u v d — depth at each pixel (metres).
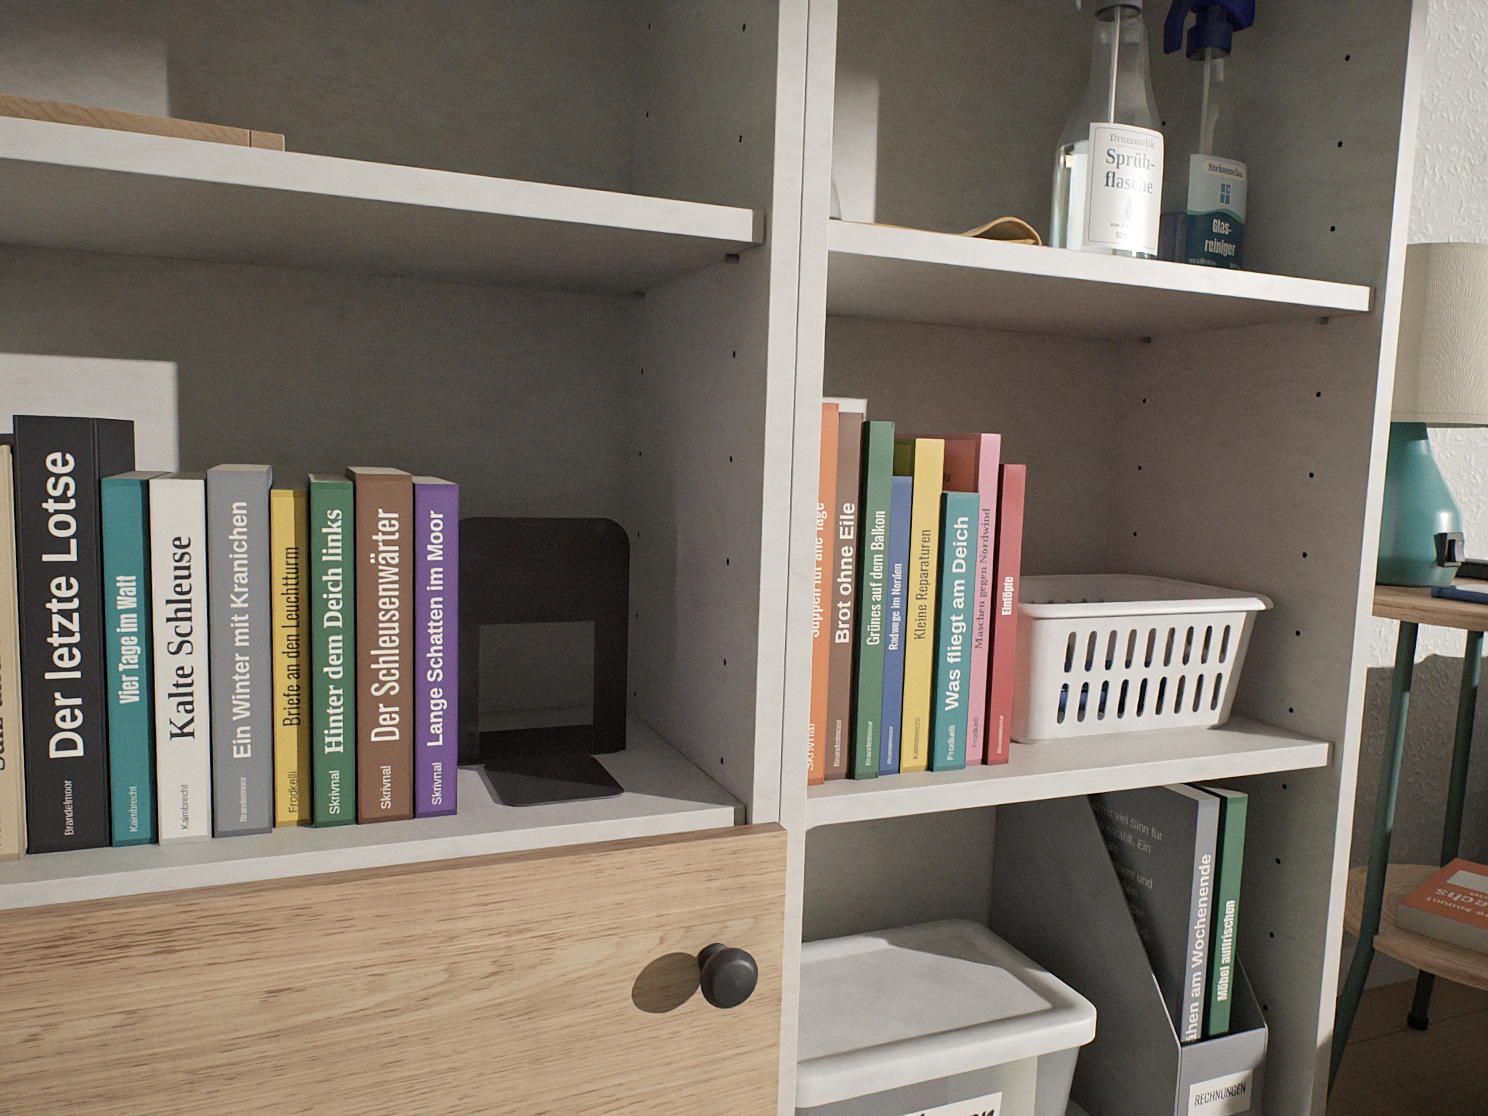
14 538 0.528
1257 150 0.911
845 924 1.016
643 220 0.591
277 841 0.573
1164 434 1.012
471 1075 0.578
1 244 0.706
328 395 0.792
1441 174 1.270
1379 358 0.811
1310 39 0.862
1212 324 0.918
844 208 0.935
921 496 0.713
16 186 0.534
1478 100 1.280
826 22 0.611
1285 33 0.884
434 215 0.571
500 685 0.865
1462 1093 1.146
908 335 0.973
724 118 0.676
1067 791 0.750
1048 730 0.809
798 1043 0.790
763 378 0.625
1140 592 0.997
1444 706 1.377
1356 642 0.835
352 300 0.791
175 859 0.545
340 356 0.792
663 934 0.613
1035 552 1.054
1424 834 1.389
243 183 0.515
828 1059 0.763
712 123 0.695
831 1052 0.780
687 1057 0.628
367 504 0.584
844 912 1.014
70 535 0.536
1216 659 0.859
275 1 0.751
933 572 0.723
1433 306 1.009
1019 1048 0.807
